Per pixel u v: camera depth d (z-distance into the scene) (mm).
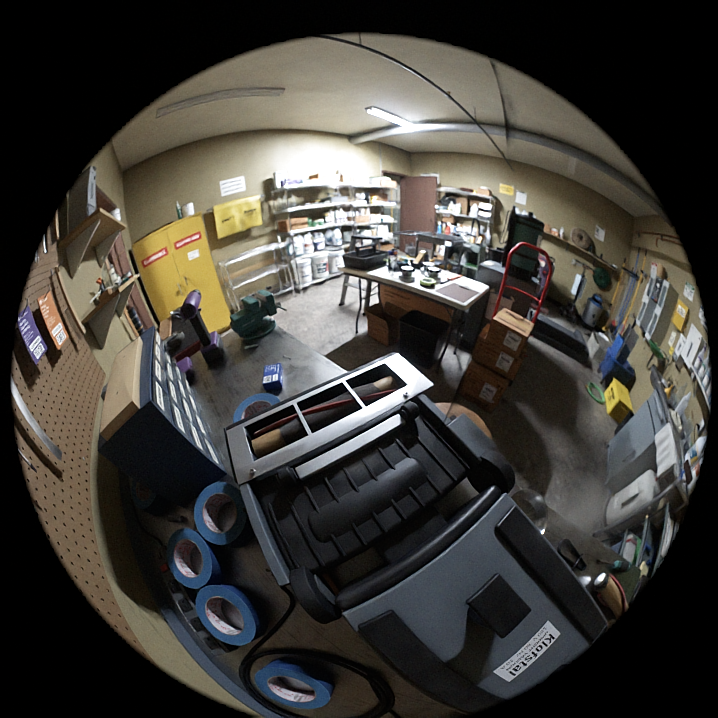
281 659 121
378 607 148
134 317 794
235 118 754
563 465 1100
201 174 1298
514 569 152
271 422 367
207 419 496
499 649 66
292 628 182
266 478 283
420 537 233
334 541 221
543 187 1859
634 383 1134
